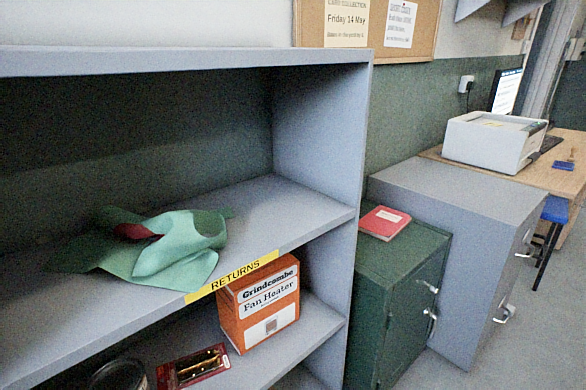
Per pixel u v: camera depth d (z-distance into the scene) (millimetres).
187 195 849
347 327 993
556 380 1321
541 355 1423
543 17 3087
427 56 1432
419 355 1413
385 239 1131
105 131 670
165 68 394
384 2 1123
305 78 808
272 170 1029
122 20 630
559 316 1628
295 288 897
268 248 644
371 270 988
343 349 1026
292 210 791
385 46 1205
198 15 724
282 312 896
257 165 980
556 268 1977
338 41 1029
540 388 1288
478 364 1377
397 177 1414
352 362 1138
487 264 1144
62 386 770
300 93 837
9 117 564
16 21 534
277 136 961
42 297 516
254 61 476
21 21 538
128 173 728
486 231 1113
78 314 484
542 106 3329
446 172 1475
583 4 3130
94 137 660
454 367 1362
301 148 896
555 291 1793
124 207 746
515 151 1371
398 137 1513
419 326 1269
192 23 721
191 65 415
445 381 1305
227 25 777
